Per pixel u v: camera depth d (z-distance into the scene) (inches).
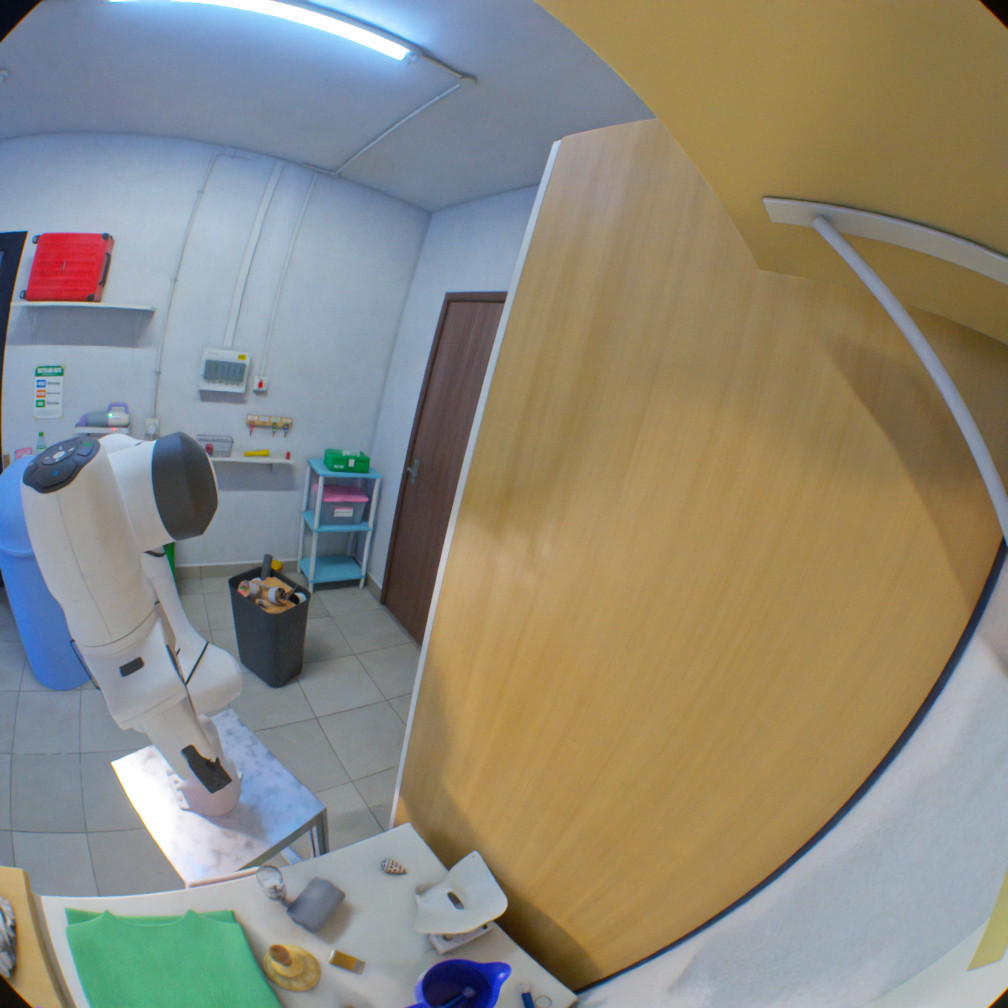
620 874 14.22
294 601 74.39
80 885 16.29
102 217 44.15
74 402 56.57
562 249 16.69
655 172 13.00
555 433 17.29
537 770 18.03
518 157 60.03
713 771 11.98
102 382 60.41
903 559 8.17
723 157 5.34
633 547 14.75
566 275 16.61
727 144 4.90
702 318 12.50
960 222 2.90
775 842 9.76
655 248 13.49
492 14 23.91
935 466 7.42
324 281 88.30
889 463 8.49
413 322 101.51
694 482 13.06
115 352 60.34
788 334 10.44
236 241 69.53
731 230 11.27
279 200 71.23
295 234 77.59
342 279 91.08
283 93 39.40
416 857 21.41
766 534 11.32
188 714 10.14
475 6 22.61
